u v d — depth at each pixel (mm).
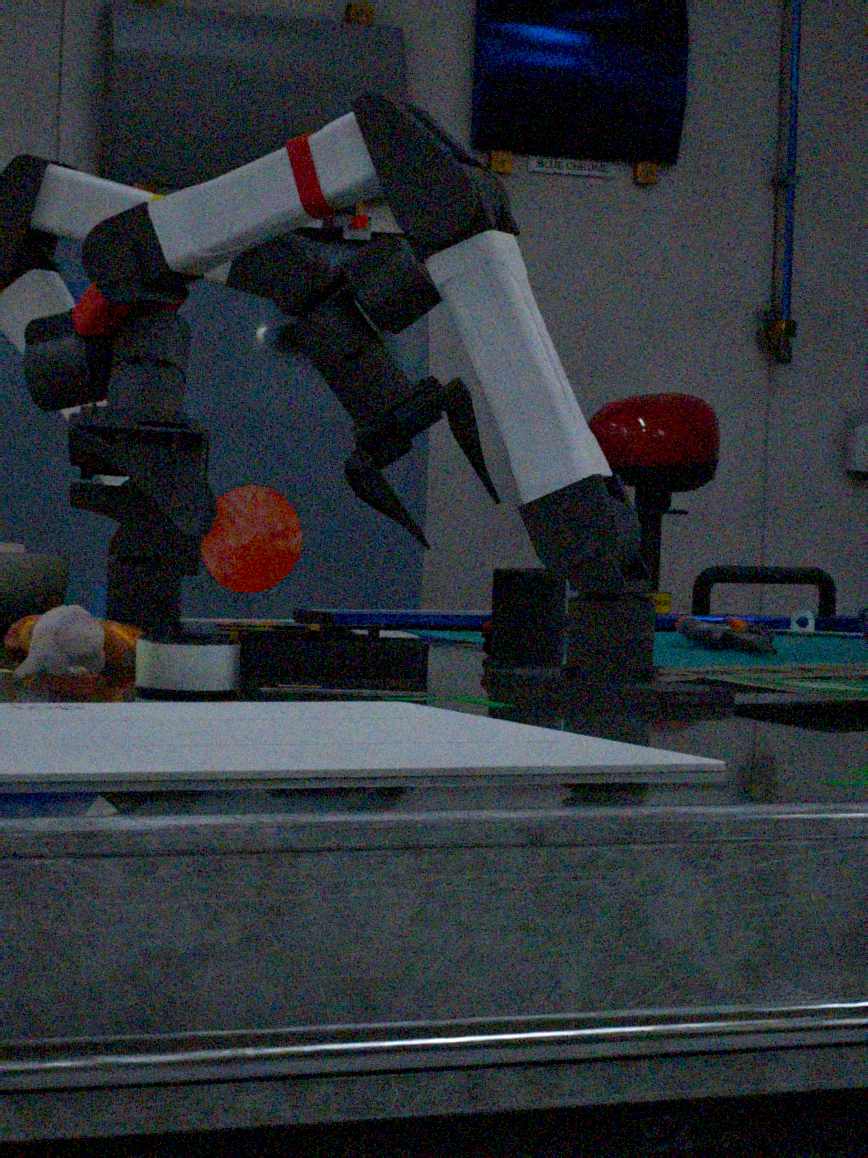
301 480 4842
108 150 5111
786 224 5640
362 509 4889
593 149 5496
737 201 5649
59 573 2797
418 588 4943
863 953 1635
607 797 1765
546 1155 1631
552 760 1801
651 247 5579
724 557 5675
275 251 2696
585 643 2356
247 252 2708
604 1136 1645
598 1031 1526
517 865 1547
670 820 1583
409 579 4935
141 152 5133
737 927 1602
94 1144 1525
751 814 1612
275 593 4842
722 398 5656
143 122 5121
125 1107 1443
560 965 1560
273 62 5204
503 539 5485
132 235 2456
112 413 2410
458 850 1534
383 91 5294
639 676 2361
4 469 4640
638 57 5493
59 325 2494
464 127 5413
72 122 5114
